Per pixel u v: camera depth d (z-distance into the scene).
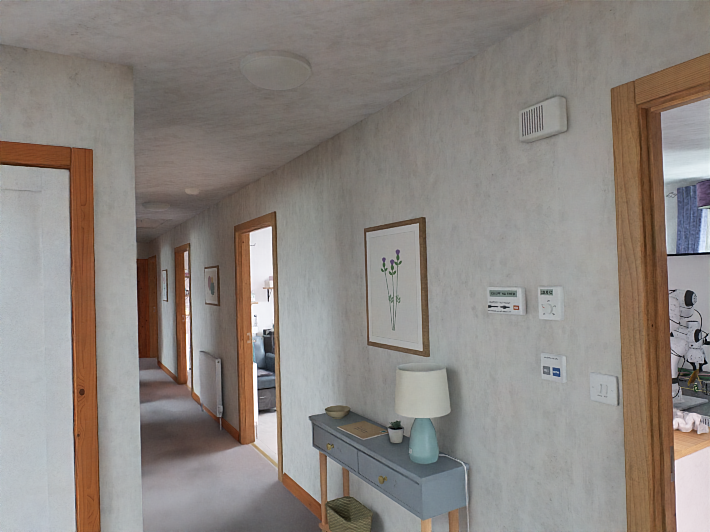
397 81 2.118
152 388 7.126
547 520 1.625
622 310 1.374
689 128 2.947
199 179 4.038
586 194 1.485
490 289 1.797
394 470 1.981
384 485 2.038
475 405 1.913
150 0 1.450
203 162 3.464
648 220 1.339
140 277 10.024
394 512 2.412
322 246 3.063
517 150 1.713
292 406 3.526
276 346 3.736
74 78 1.787
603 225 1.439
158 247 8.941
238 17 1.561
